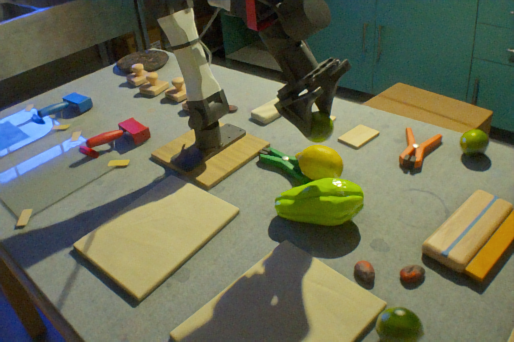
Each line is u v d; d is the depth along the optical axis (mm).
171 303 711
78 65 3492
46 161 1137
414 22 2418
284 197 826
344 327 621
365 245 765
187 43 941
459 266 669
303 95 729
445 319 611
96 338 668
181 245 804
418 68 2511
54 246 859
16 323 1730
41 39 2577
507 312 591
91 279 775
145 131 1141
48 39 2606
